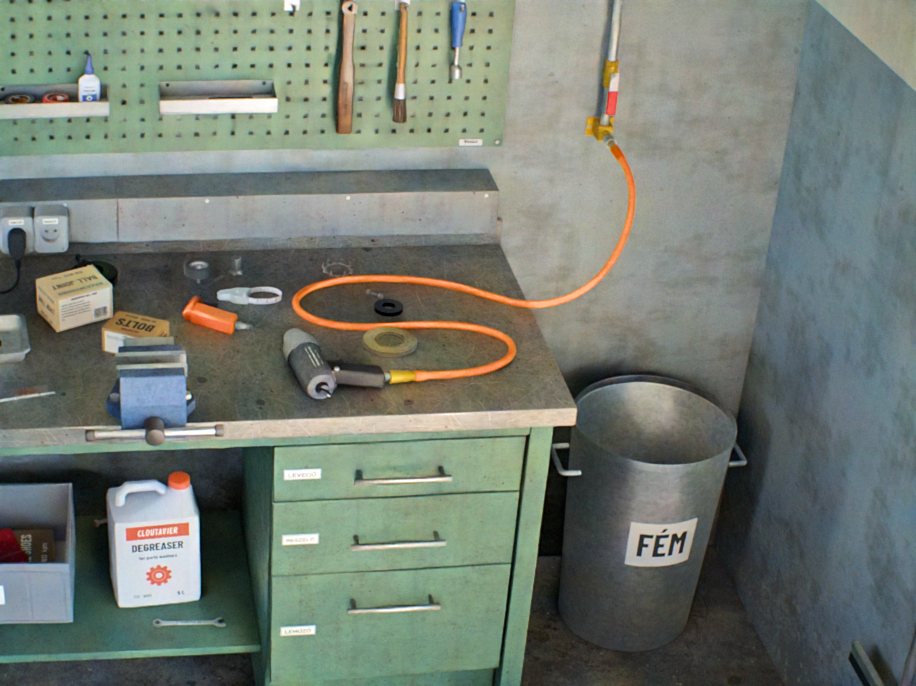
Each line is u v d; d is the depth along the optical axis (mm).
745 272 4041
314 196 3593
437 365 3377
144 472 4001
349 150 3687
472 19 3564
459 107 3662
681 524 3859
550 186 3825
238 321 3417
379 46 3578
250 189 3589
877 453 3466
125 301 3504
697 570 4021
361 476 3288
